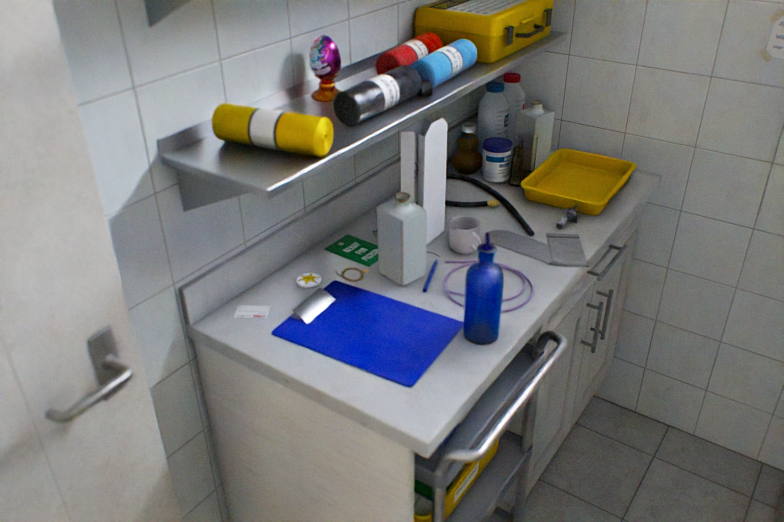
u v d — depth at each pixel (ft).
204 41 4.270
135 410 4.163
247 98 4.701
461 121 7.249
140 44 3.913
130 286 4.352
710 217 6.704
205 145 4.351
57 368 3.596
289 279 5.282
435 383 4.270
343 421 4.255
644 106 6.604
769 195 6.309
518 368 5.183
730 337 7.120
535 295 5.059
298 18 4.879
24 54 3.017
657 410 8.023
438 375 4.332
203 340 4.776
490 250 4.288
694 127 6.425
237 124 4.198
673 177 6.740
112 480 4.150
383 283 5.218
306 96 5.129
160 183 4.310
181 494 5.336
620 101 6.714
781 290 6.617
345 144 4.335
